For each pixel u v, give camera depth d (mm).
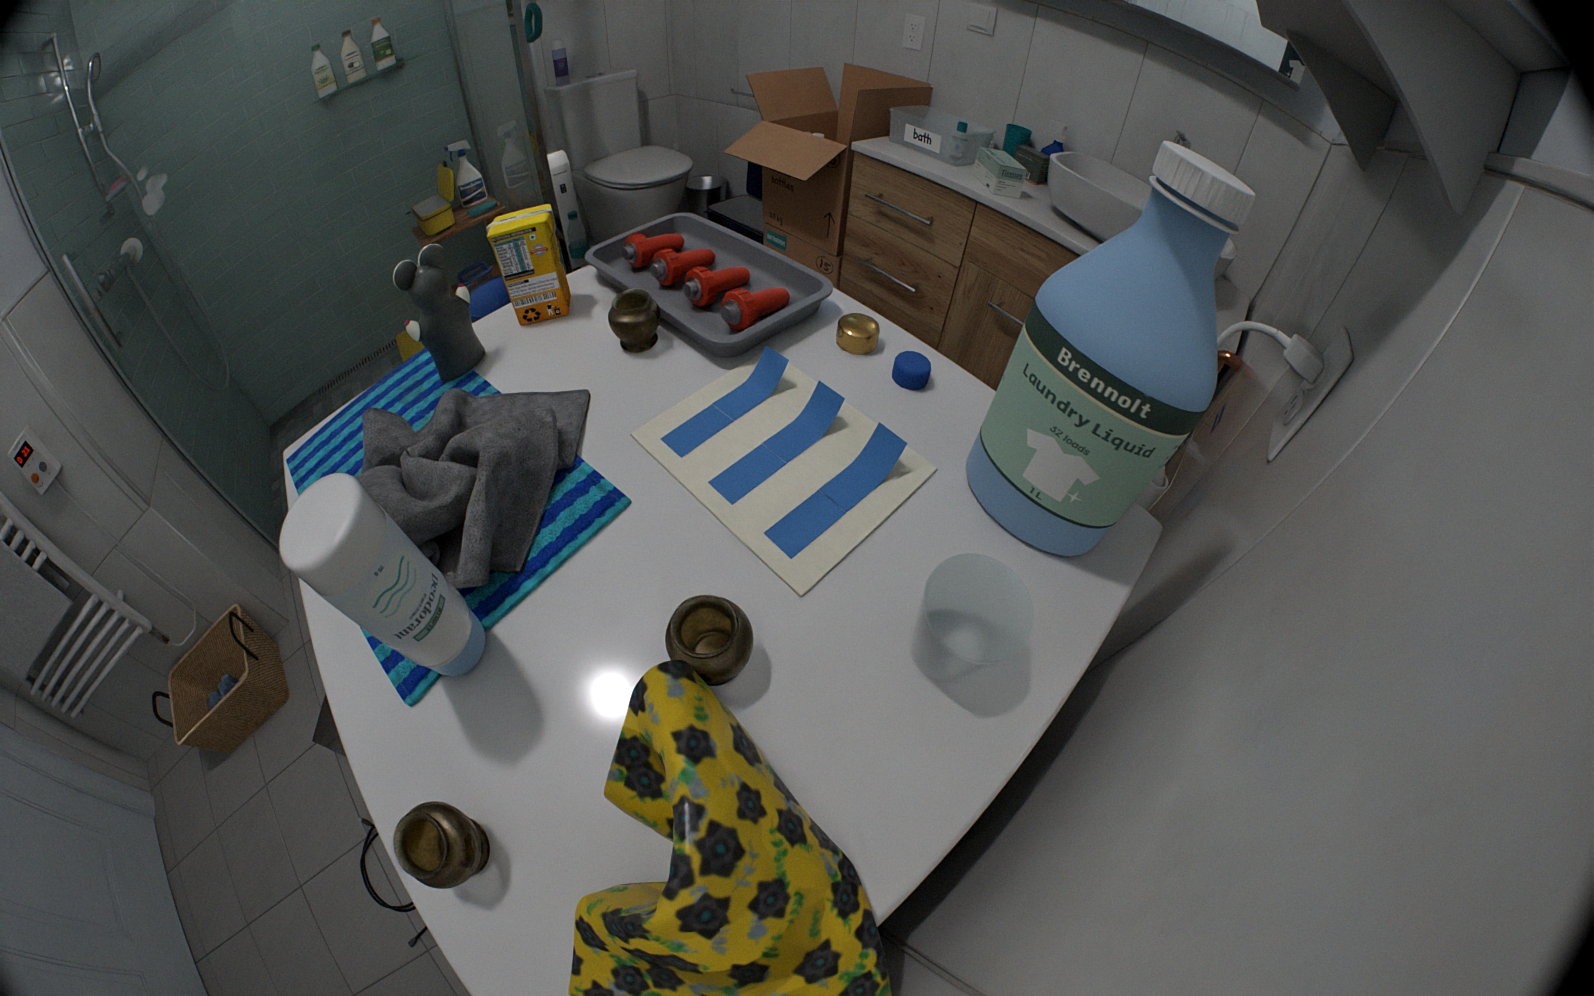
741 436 370
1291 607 160
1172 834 138
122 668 620
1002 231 981
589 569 312
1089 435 242
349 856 795
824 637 292
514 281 412
